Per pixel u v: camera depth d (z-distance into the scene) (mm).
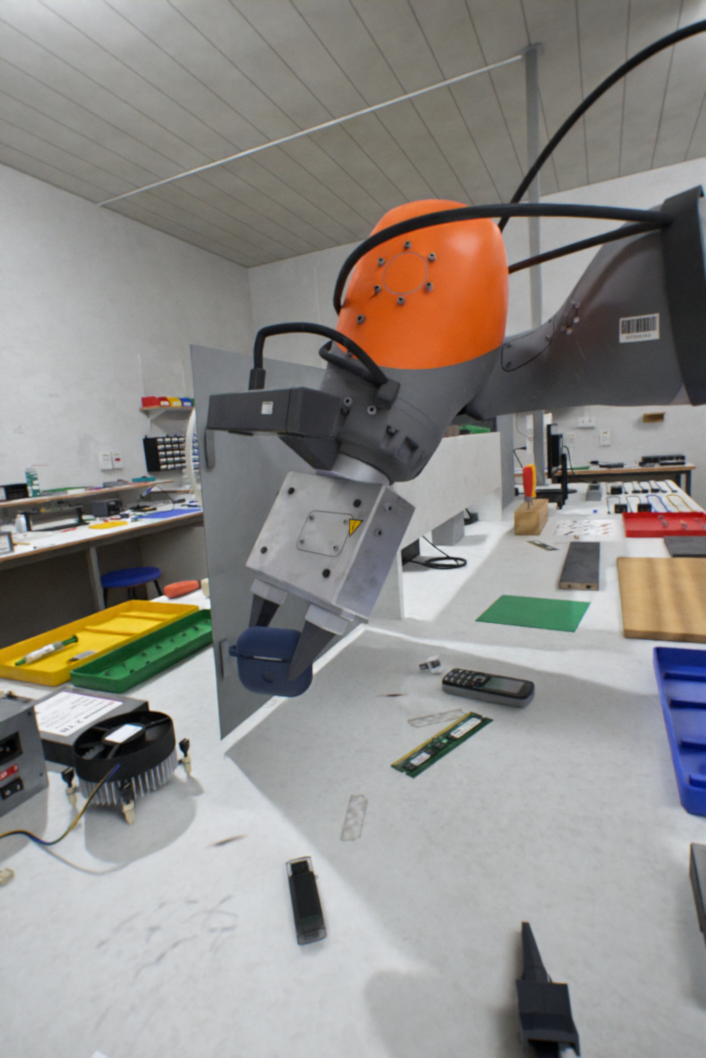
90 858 432
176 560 3258
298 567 387
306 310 5003
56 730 589
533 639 805
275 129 2932
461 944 336
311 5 2119
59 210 3383
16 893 403
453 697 648
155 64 2373
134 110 2678
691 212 318
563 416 4283
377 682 703
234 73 2469
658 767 490
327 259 4831
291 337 5115
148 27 2165
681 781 434
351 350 353
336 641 819
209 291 4671
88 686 748
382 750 550
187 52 2317
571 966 317
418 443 388
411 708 630
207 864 416
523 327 4281
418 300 371
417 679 703
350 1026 294
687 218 320
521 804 456
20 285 3157
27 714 513
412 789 486
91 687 745
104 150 3005
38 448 3258
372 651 807
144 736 507
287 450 659
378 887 383
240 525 581
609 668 692
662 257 332
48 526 2884
